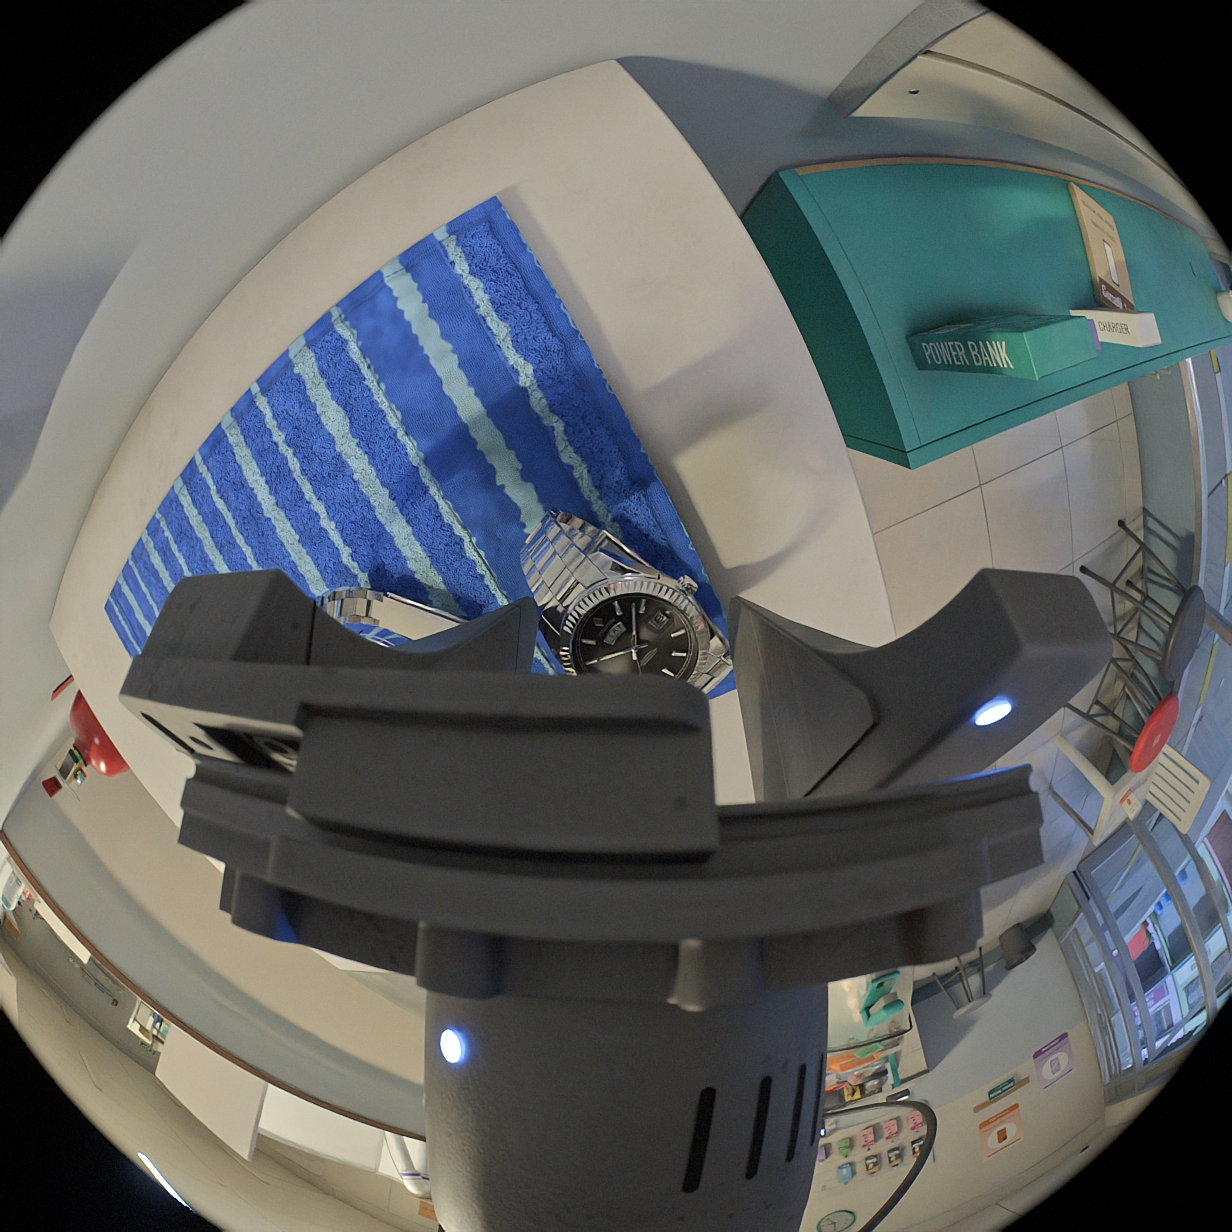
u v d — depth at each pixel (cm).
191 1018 58.3
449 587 18.4
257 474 16.3
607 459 16.3
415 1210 158.3
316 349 14.3
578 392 15.3
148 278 7.8
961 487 105.5
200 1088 73.2
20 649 17.2
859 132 19.2
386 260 13.2
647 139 11.1
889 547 114.0
